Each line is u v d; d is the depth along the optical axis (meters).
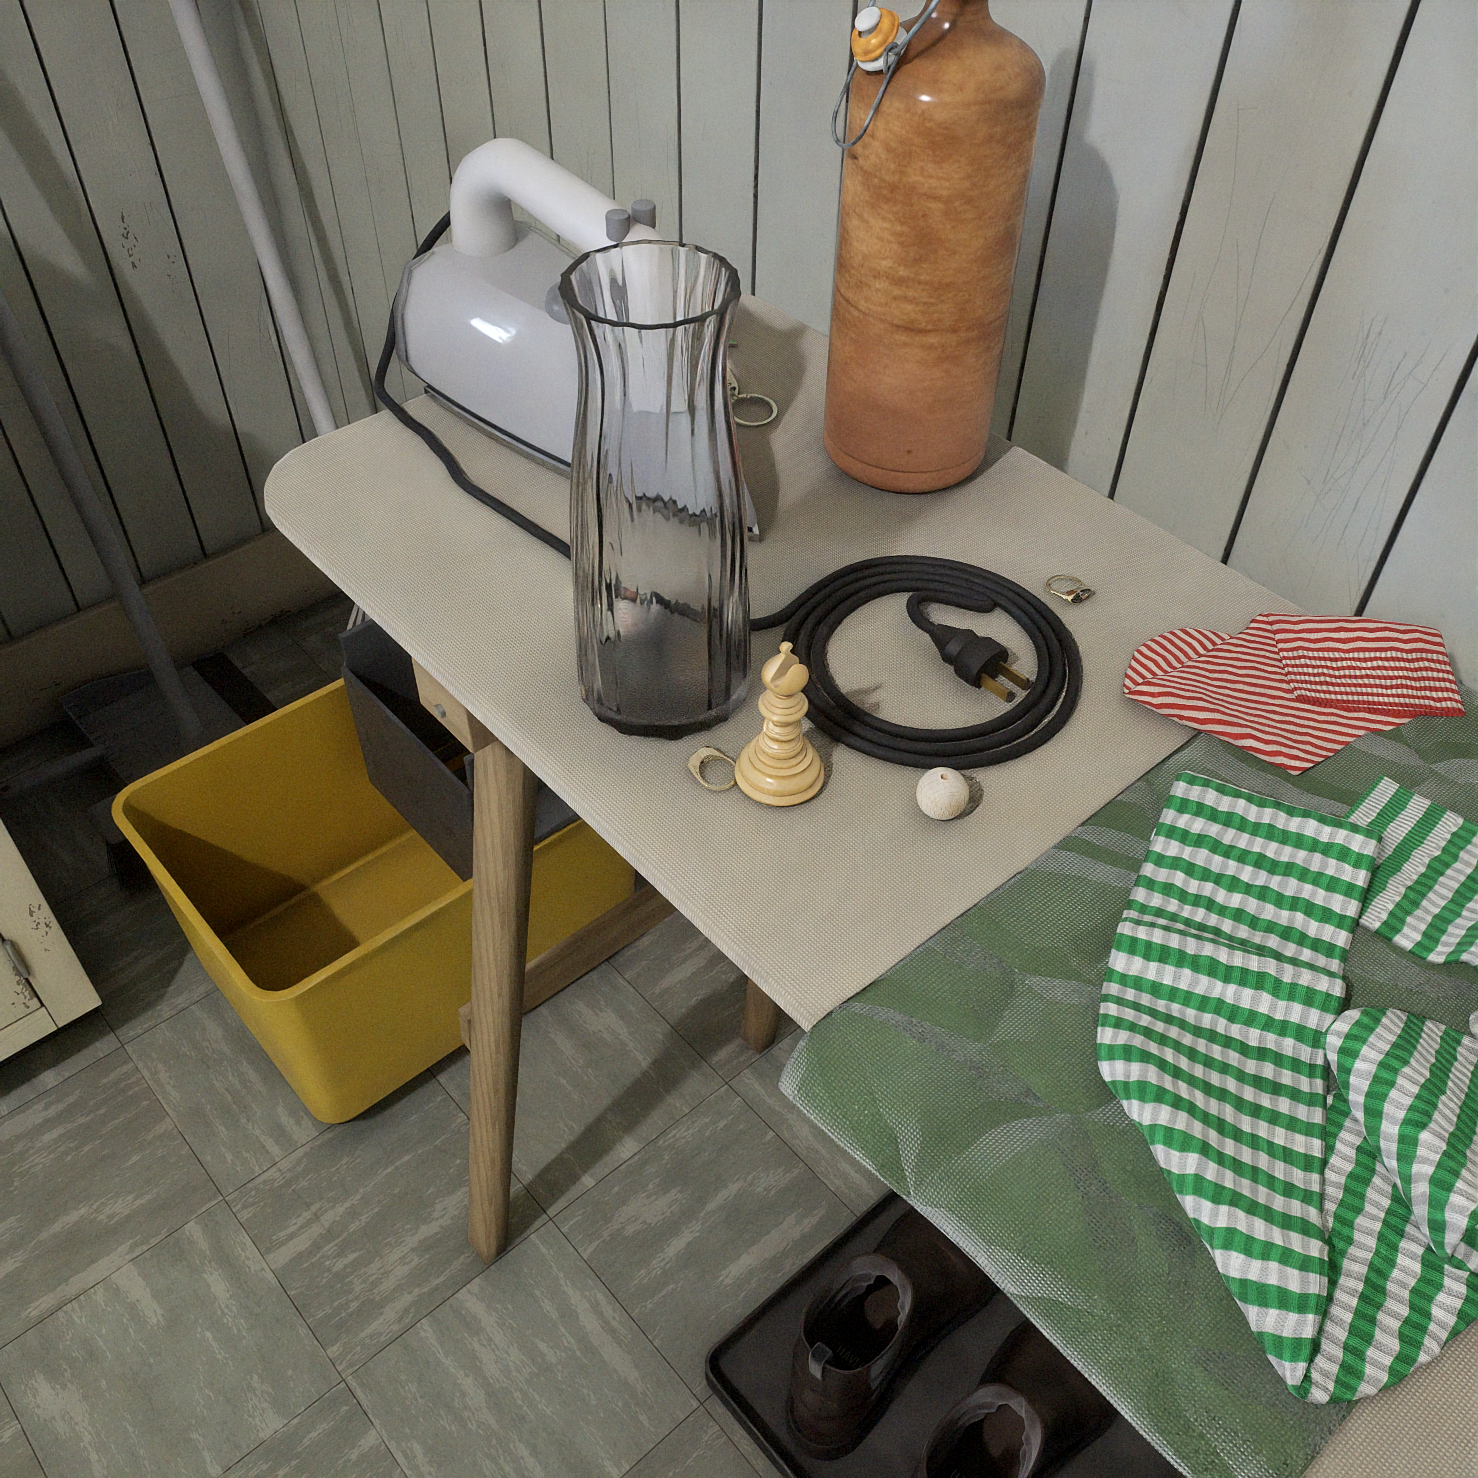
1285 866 0.577
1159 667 0.674
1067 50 0.761
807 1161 1.423
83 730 1.758
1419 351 0.691
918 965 0.551
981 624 0.697
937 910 0.572
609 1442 1.234
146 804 1.375
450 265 0.787
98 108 1.470
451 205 0.782
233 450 1.799
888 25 0.613
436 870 1.611
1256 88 0.691
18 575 1.697
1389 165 0.660
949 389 0.719
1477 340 0.669
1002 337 0.724
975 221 0.656
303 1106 1.455
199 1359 1.277
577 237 0.704
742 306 0.912
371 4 1.280
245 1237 1.357
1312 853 0.577
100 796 1.746
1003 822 0.606
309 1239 1.356
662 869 0.586
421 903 1.578
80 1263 1.336
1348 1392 0.438
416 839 1.643
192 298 1.651
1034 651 0.684
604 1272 1.339
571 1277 1.335
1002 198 0.655
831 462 0.791
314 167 1.531
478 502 0.758
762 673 0.574
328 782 1.522
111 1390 1.257
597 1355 1.285
